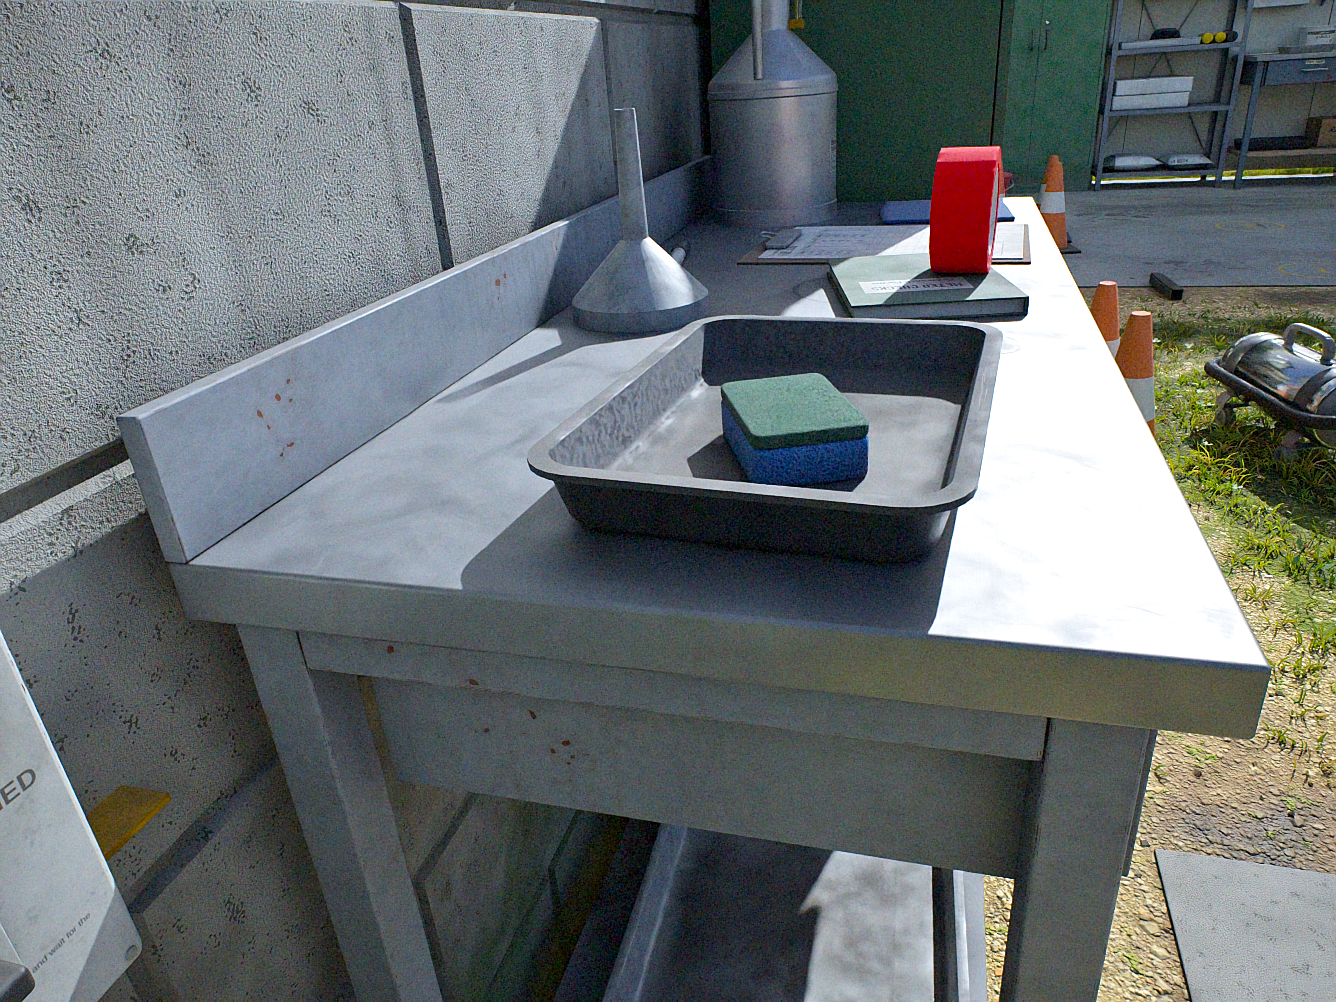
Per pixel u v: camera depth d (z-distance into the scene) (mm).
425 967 647
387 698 547
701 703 437
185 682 516
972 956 998
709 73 1550
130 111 461
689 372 639
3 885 339
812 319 660
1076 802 403
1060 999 456
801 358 666
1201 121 6856
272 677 512
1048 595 385
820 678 387
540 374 718
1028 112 6740
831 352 657
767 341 672
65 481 444
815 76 1207
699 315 836
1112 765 390
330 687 524
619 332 814
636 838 1183
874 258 957
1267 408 2400
